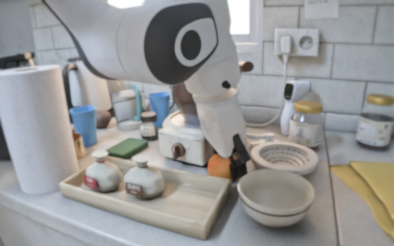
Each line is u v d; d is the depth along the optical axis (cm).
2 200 48.6
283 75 75.8
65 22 29.6
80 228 39.3
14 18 113.2
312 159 50.0
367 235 34.2
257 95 81.0
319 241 34.0
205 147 54.2
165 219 37.2
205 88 37.2
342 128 72.4
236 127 41.0
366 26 62.8
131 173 44.9
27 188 47.0
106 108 90.7
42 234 50.1
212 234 36.9
